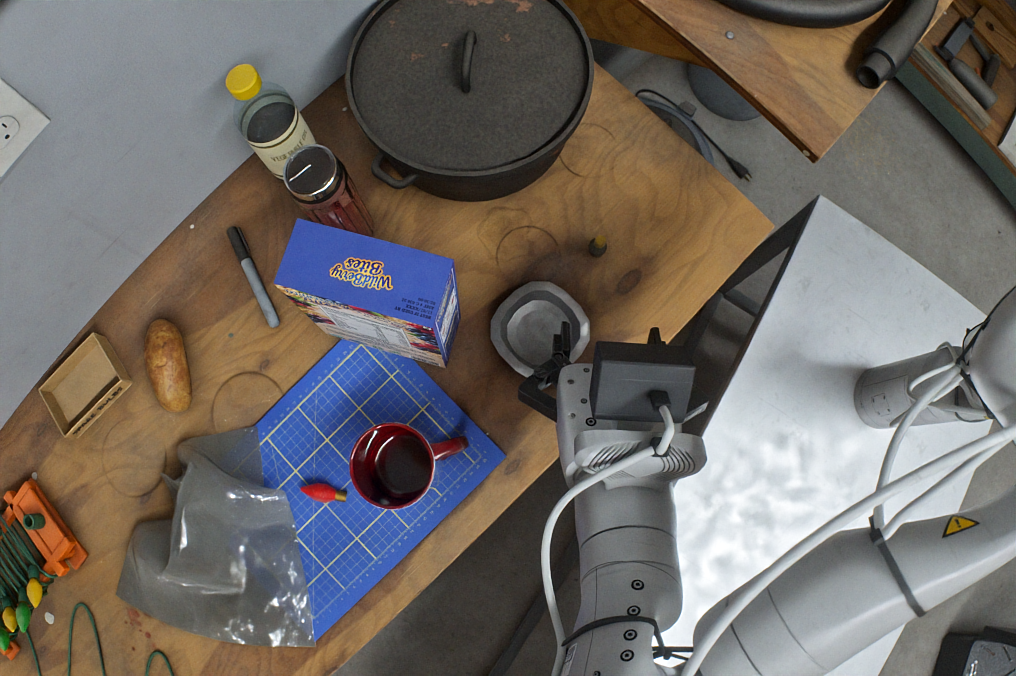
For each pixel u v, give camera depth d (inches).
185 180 27.35
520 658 57.63
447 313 23.28
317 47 27.54
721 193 29.73
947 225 65.54
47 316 25.52
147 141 23.46
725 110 65.58
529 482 27.41
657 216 29.49
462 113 25.28
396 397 27.86
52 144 19.26
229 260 28.98
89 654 25.61
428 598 58.55
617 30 30.51
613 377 17.06
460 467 27.37
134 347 28.24
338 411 27.73
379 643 57.72
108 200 23.99
